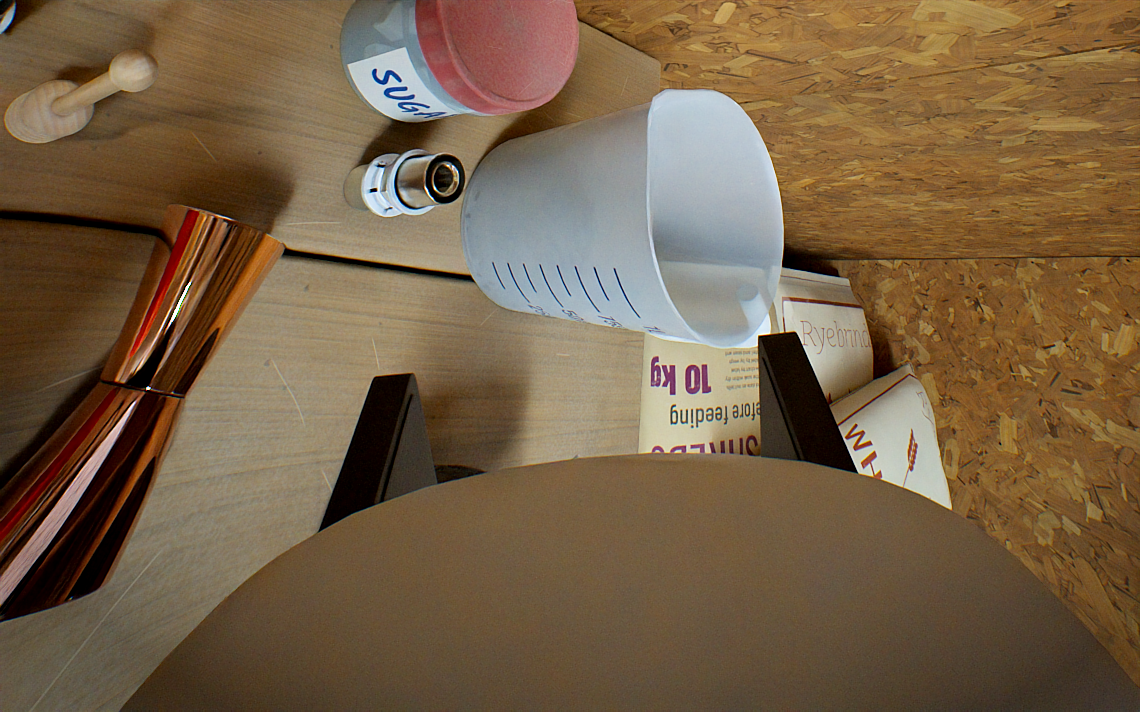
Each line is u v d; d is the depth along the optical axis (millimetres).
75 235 269
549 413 420
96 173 278
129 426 240
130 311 258
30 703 255
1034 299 1494
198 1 322
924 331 1608
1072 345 1425
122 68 199
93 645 262
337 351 335
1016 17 474
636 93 550
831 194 1056
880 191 1010
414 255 377
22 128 254
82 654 260
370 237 360
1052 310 1466
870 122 712
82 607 260
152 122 297
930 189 975
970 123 691
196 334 257
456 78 314
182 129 305
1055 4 453
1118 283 1414
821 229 1372
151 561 271
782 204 1162
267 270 283
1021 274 1526
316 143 350
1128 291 1400
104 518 231
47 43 275
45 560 223
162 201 293
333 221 348
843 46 542
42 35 275
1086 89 585
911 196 1026
